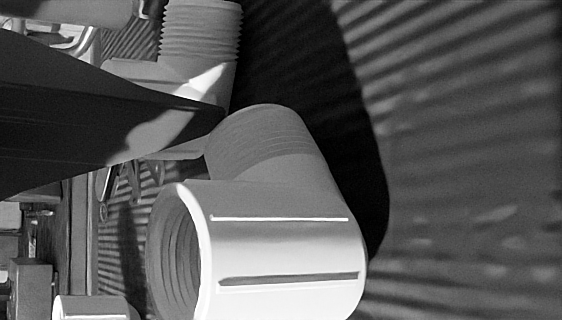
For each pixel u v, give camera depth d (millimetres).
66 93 124
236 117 141
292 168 126
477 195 101
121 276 353
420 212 113
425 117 113
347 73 139
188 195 109
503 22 97
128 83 134
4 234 2158
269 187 120
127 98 131
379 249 125
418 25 116
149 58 308
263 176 128
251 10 190
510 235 94
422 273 113
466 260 102
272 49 175
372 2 130
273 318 109
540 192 89
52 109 129
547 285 88
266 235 105
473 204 101
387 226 123
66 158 154
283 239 106
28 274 1207
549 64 89
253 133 135
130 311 295
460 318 104
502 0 97
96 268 425
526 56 92
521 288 92
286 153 130
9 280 1380
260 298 104
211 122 147
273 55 175
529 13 93
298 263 106
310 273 107
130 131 144
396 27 123
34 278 1211
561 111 86
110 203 390
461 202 104
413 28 118
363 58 133
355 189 134
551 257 88
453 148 106
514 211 93
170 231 133
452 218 106
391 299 121
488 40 99
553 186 87
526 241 91
